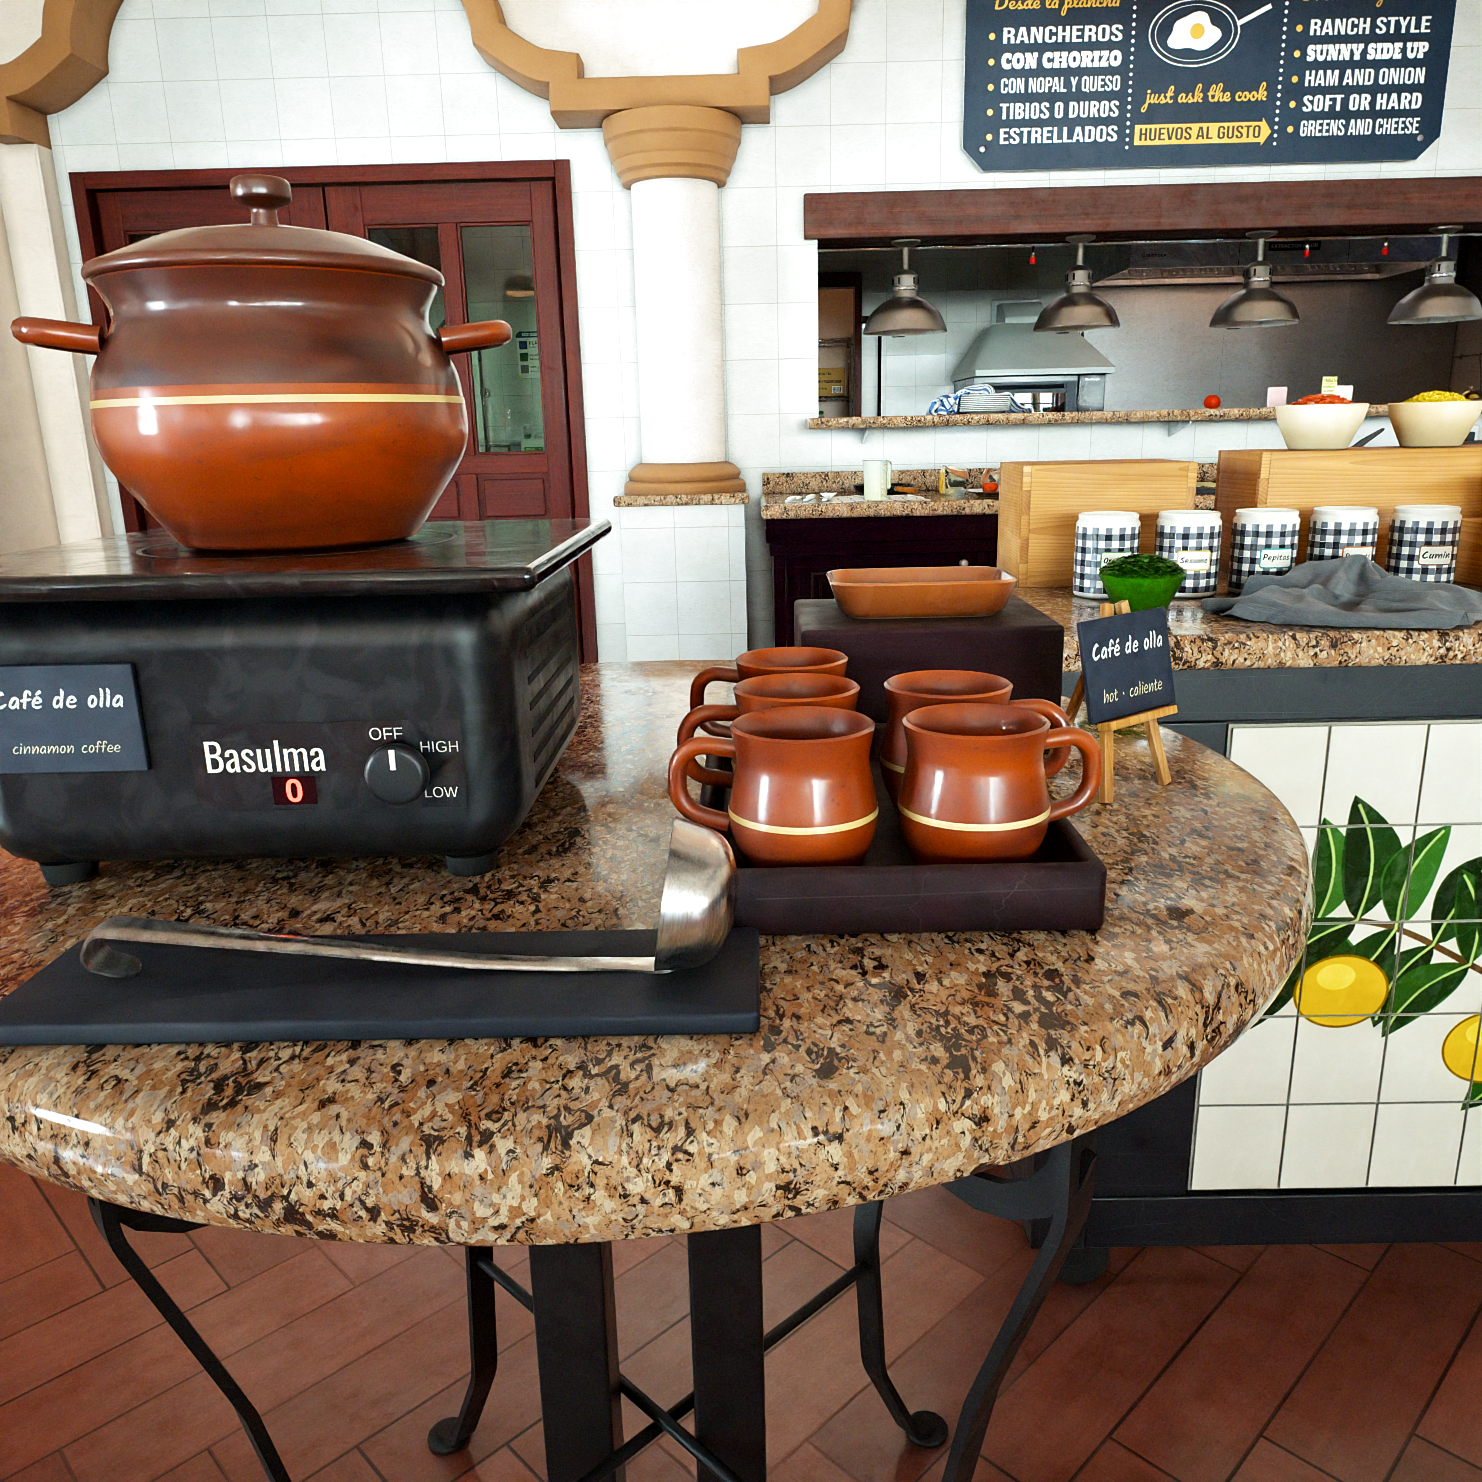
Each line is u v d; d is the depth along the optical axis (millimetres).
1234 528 1544
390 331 674
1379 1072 1440
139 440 639
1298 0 4043
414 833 652
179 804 646
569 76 3964
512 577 589
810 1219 1748
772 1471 1328
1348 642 1264
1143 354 7819
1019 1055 476
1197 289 7709
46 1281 1656
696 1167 428
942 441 4498
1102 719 769
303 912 633
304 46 4155
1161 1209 1489
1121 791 807
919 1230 1719
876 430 4489
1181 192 4232
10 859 724
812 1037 491
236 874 691
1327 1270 1619
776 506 3905
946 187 4262
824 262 7684
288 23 4136
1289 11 4052
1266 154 4172
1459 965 1401
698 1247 943
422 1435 1386
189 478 645
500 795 654
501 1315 1572
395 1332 1546
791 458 4518
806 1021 505
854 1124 441
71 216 4308
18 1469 1353
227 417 626
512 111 4206
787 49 3938
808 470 4530
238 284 625
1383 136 4154
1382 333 7774
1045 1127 473
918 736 601
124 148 4246
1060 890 581
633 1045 488
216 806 646
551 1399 983
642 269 4200
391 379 664
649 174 4052
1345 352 7807
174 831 651
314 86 4189
